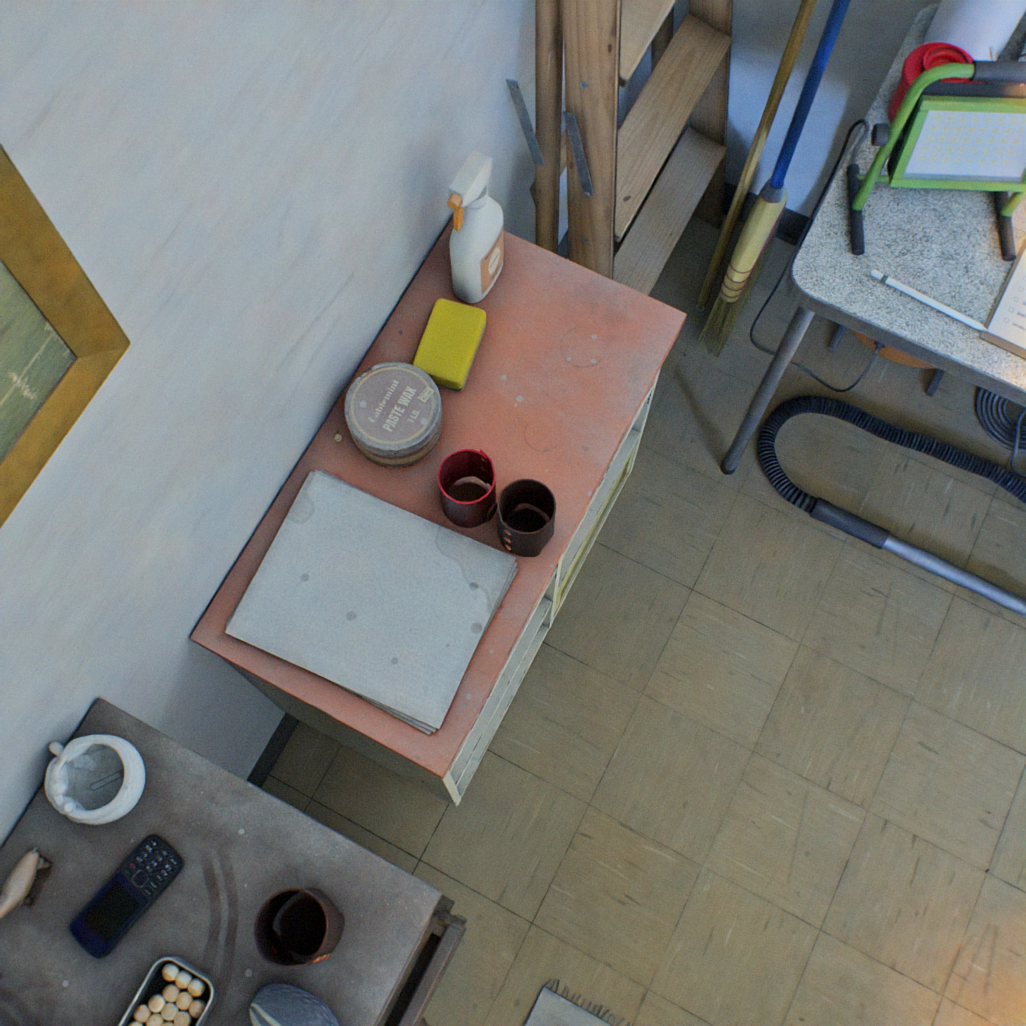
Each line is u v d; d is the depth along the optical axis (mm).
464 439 1488
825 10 1872
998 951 1956
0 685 1034
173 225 954
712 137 2158
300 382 1371
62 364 872
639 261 2071
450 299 1559
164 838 1180
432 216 1539
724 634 2148
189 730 1572
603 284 1566
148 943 1145
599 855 2013
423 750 1352
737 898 1988
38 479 939
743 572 2189
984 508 2231
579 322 1546
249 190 1046
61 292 820
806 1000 1931
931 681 2116
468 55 1395
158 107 860
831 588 2177
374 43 1145
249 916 1154
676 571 2190
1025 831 2024
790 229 2401
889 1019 1921
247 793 1195
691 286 2403
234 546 1415
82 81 768
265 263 1143
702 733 2085
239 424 1262
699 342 2358
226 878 1166
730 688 2113
